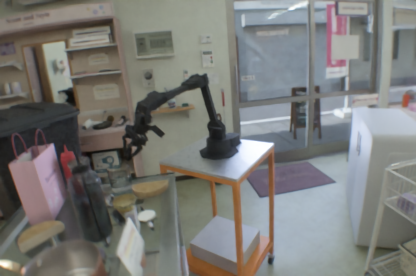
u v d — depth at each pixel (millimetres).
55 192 809
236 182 1018
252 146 1361
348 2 2646
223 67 2651
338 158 3119
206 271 1348
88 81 2437
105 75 2451
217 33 2546
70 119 1624
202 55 2555
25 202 714
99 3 2056
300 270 1529
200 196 2538
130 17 2362
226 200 2425
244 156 1234
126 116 2597
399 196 1110
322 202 2237
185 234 1989
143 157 2769
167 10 2403
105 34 2201
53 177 815
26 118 1376
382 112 1858
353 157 2015
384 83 3057
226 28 2547
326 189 2444
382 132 1417
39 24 2008
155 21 2413
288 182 2648
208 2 2448
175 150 2812
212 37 2548
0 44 2179
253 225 2026
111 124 2262
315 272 1496
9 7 2114
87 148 2190
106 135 2189
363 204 1532
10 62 2194
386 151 1385
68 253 531
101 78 2452
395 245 1513
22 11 2103
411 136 1323
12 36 2167
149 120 907
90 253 535
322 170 2848
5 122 1272
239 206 1059
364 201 1520
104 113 2532
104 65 2424
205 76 1087
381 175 1434
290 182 2644
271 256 1580
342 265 1516
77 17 2054
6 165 1289
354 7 2673
